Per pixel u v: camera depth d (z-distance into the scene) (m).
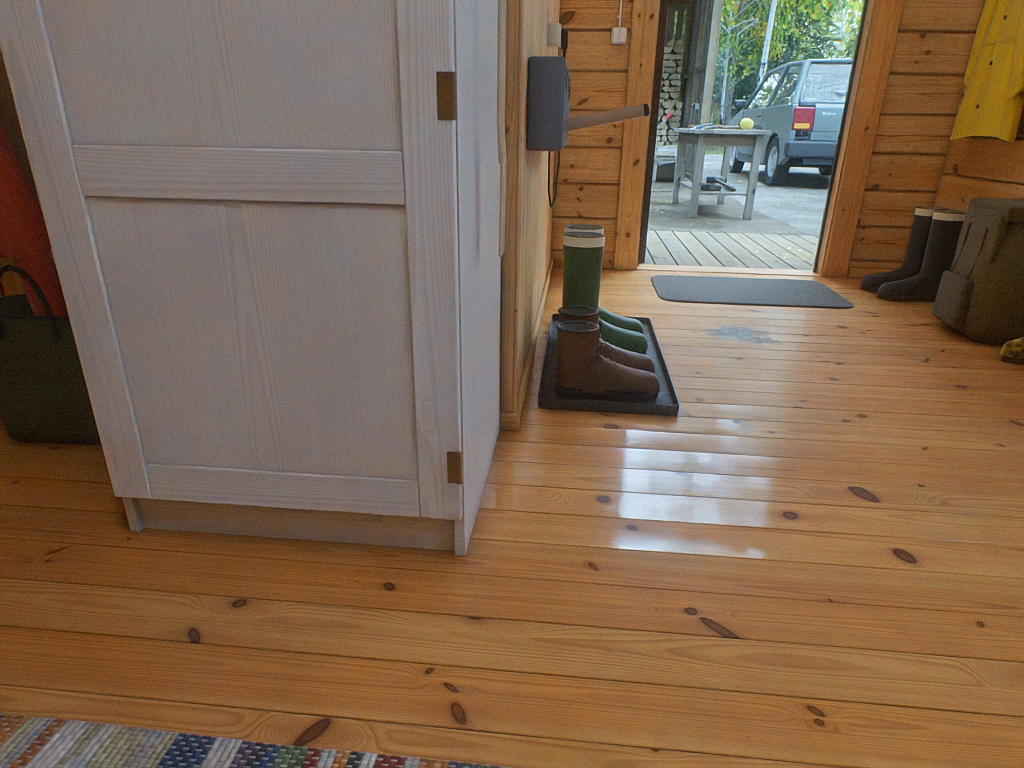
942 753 0.754
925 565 1.079
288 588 1.001
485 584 1.017
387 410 0.976
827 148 7.345
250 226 0.890
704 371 1.917
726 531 1.161
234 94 0.827
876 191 3.015
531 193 1.749
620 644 0.905
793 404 1.699
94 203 0.900
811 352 2.095
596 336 1.644
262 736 0.761
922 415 1.647
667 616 0.957
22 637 0.899
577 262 1.902
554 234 3.229
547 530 1.155
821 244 3.178
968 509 1.241
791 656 0.889
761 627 0.939
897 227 3.067
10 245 1.372
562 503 1.238
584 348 1.637
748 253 3.727
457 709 0.800
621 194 3.109
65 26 0.816
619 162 3.072
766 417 1.620
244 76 0.818
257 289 0.924
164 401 1.009
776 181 7.935
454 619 0.945
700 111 7.432
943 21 2.735
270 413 0.998
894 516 1.215
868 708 0.811
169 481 1.060
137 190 0.882
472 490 1.126
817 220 5.081
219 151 0.851
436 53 0.781
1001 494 1.294
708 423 1.582
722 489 1.295
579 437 1.500
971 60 2.605
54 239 0.920
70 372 1.354
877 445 1.486
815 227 4.720
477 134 0.984
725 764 0.737
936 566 1.077
